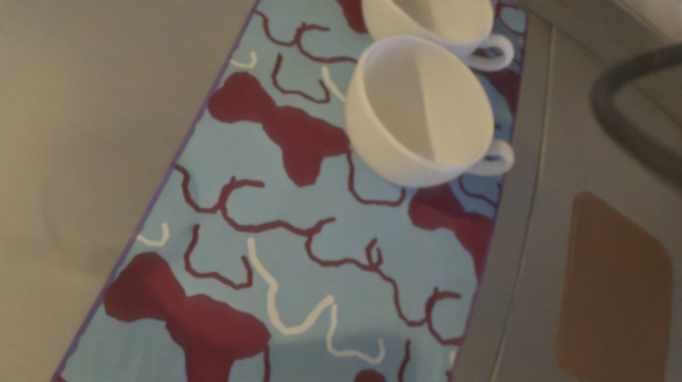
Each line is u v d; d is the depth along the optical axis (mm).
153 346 369
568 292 354
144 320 374
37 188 402
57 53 431
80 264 387
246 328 368
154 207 393
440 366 352
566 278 358
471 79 333
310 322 366
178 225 389
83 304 380
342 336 362
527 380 344
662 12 328
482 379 348
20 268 389
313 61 417
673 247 358
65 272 386
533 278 363
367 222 381
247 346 365
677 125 388
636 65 98
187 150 402
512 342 352
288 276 375
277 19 429
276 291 373
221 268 379
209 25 431
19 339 377
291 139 400
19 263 389
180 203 392
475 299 362
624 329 342
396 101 387
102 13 439
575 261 359
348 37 422
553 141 390
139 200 396
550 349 348
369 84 379
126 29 433
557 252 366
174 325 372
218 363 364
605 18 371
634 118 392
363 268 373
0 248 393
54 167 406
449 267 369
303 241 380
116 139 408
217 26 430
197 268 380
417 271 370
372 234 379
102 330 374
